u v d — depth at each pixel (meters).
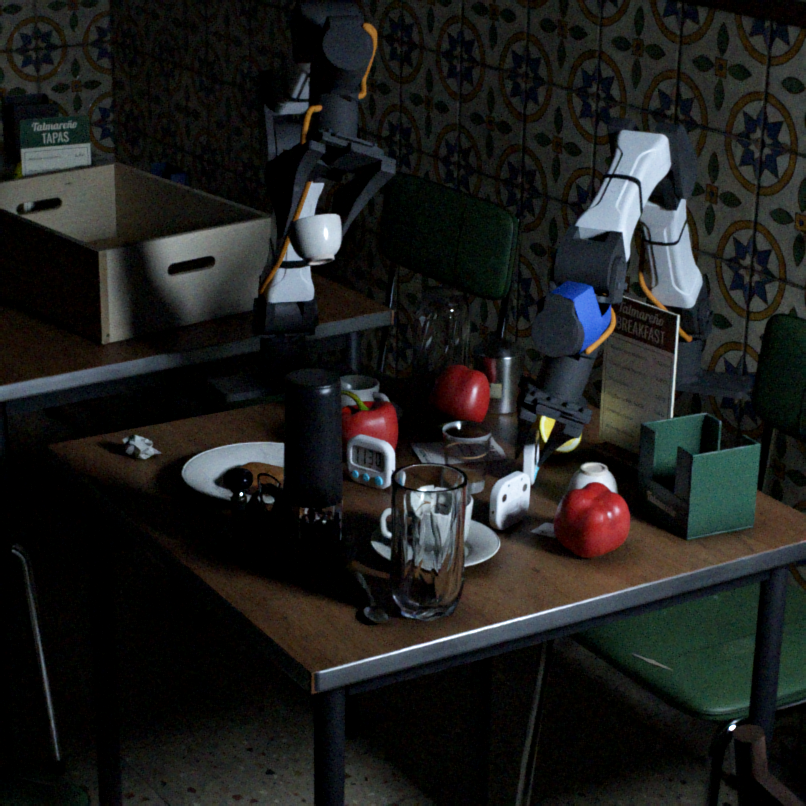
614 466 2.427
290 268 2.567
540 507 2.319
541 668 2.820
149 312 2.894
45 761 3.198
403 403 2.644
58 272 2.909
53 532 4.045
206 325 2.947
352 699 3.272
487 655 2.094
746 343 3.103
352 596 2.090
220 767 3.187
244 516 2.170
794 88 2.912
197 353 2.852
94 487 2.361
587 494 2.166
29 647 3.569
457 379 2.534
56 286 2.922
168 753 3.226
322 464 2.116
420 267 3.528
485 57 3.553
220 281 2.964
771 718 2.356
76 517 3.979
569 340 2.213
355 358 3.060
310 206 2.510
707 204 3.121
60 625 3.652
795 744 3.179
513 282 3.382
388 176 2.187
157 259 2.877
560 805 3.093
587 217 2.311
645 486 2.301
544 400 2.279
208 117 4.505
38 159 3.316
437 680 3.472
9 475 3.963
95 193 3.296
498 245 3.351
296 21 2.225
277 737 3.279
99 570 2.512
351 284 4.100
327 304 3.053
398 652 1.975
